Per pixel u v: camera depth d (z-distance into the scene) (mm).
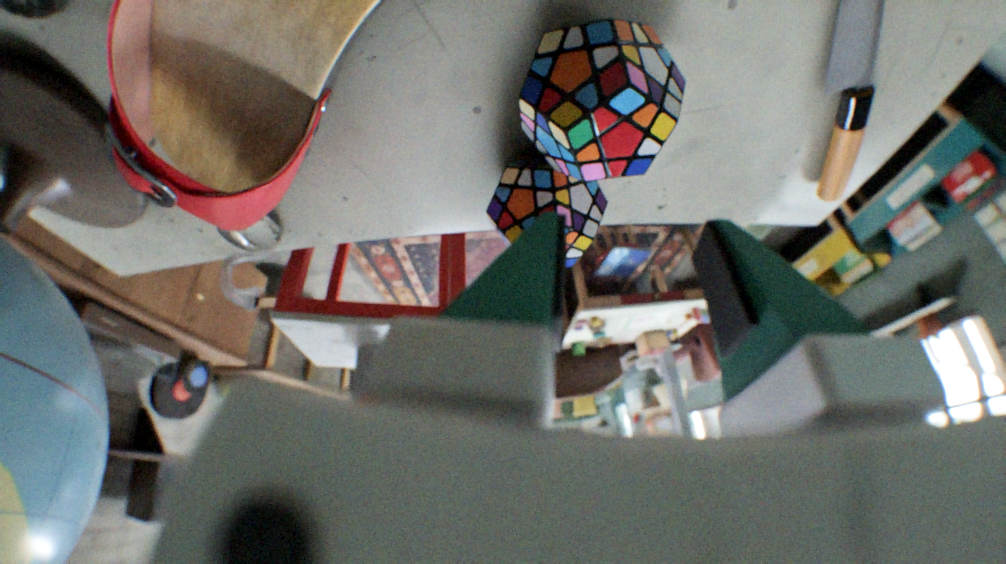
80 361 95
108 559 562
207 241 231
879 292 1302
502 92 159
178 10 65
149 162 84
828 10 99
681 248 1962
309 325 493
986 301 680
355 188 210
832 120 164
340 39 87
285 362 2138
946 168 681
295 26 81
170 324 861
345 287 2049
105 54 80
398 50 131
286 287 492
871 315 1362
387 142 180
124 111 65
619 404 6098
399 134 176
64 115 83
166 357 858
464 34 128
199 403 1116
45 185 95
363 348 600
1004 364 580
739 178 226
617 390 6200
